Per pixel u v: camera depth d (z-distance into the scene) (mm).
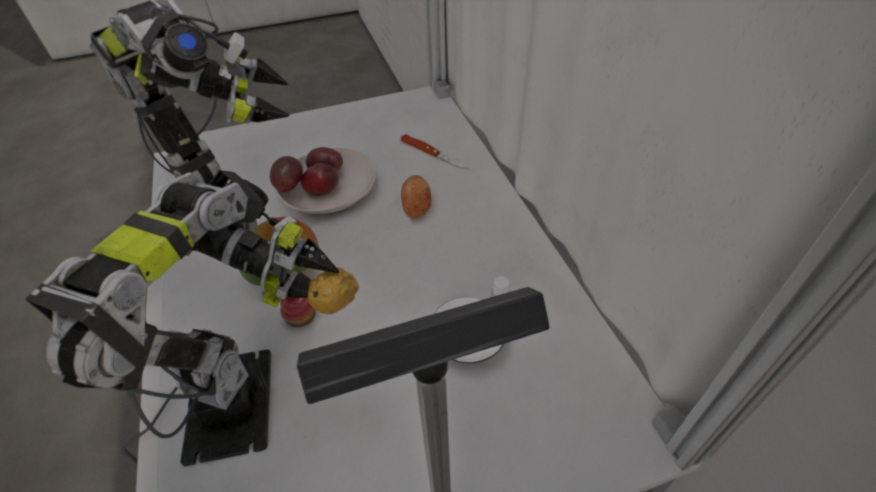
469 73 1330
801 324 498
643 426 822
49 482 1503
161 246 596
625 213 816
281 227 693
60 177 2467
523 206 1178
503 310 350
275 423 836
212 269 1065
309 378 323
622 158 793
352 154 1272
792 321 507
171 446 814
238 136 1387
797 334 506
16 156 2588
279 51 3310
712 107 597
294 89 2985
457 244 1101
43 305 525
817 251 461
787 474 885
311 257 716
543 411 842
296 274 789
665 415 796
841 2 439
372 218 1160
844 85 447
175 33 748
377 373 333
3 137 2703
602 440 808
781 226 547
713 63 577
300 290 776
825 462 802
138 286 567
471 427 826
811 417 804
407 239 1113
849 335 706
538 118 1031
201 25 3426
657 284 798
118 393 1691
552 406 847
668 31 633
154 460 802
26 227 2236
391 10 2726
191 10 3345
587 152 901
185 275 1055
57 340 548
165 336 641
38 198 2365
